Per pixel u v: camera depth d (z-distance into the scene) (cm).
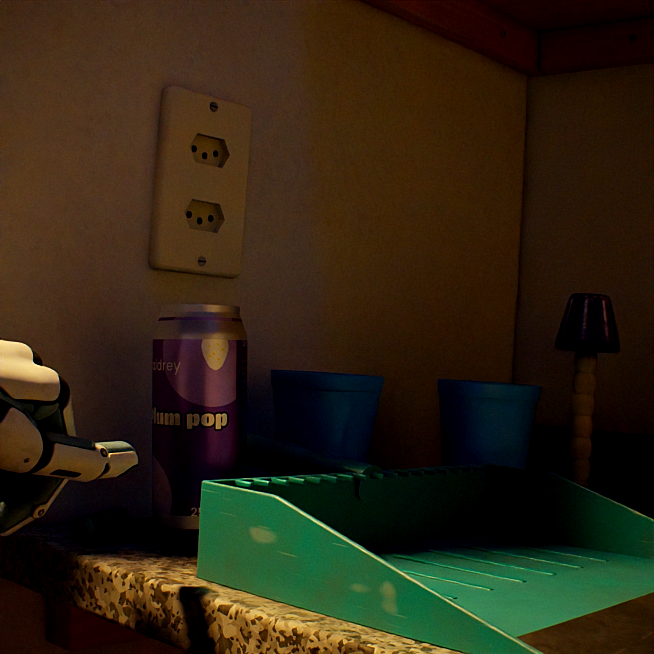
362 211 82.9
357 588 44.1
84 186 63.9
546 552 61.6
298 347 78.2
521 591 50.3
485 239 95.4
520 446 71.1
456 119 91.6
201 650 47.1
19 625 61.3
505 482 67.7
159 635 49.1
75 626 61.2
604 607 47.2
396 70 85.4
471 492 67.5
